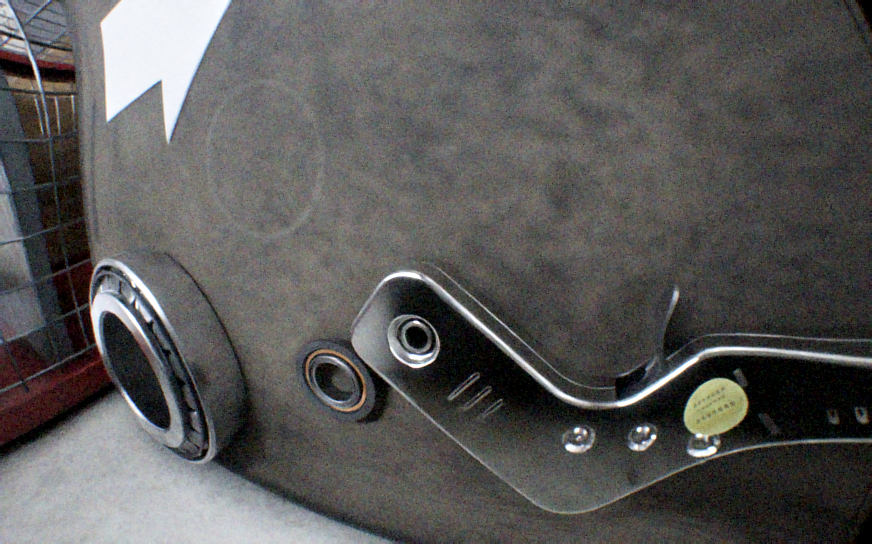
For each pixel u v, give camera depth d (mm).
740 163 73
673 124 79
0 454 226
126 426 280
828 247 70
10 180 231
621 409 90
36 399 240
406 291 111
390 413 151
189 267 180
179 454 199
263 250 154
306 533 200
